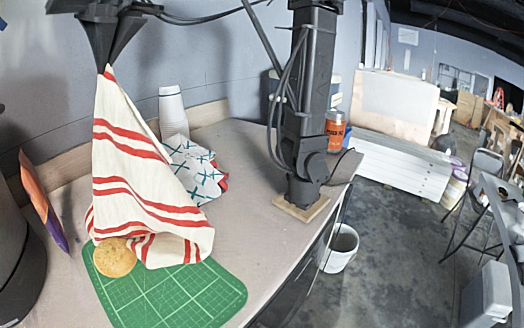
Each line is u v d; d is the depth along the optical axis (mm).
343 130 558
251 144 658
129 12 177
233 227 351
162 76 635
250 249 308
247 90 996
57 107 393
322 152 322
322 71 262
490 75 4351
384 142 1896
